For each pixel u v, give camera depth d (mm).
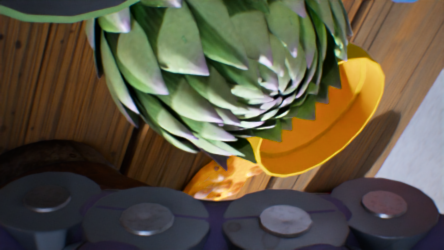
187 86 259
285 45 263
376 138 647
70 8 209
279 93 295
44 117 402
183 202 120
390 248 115
